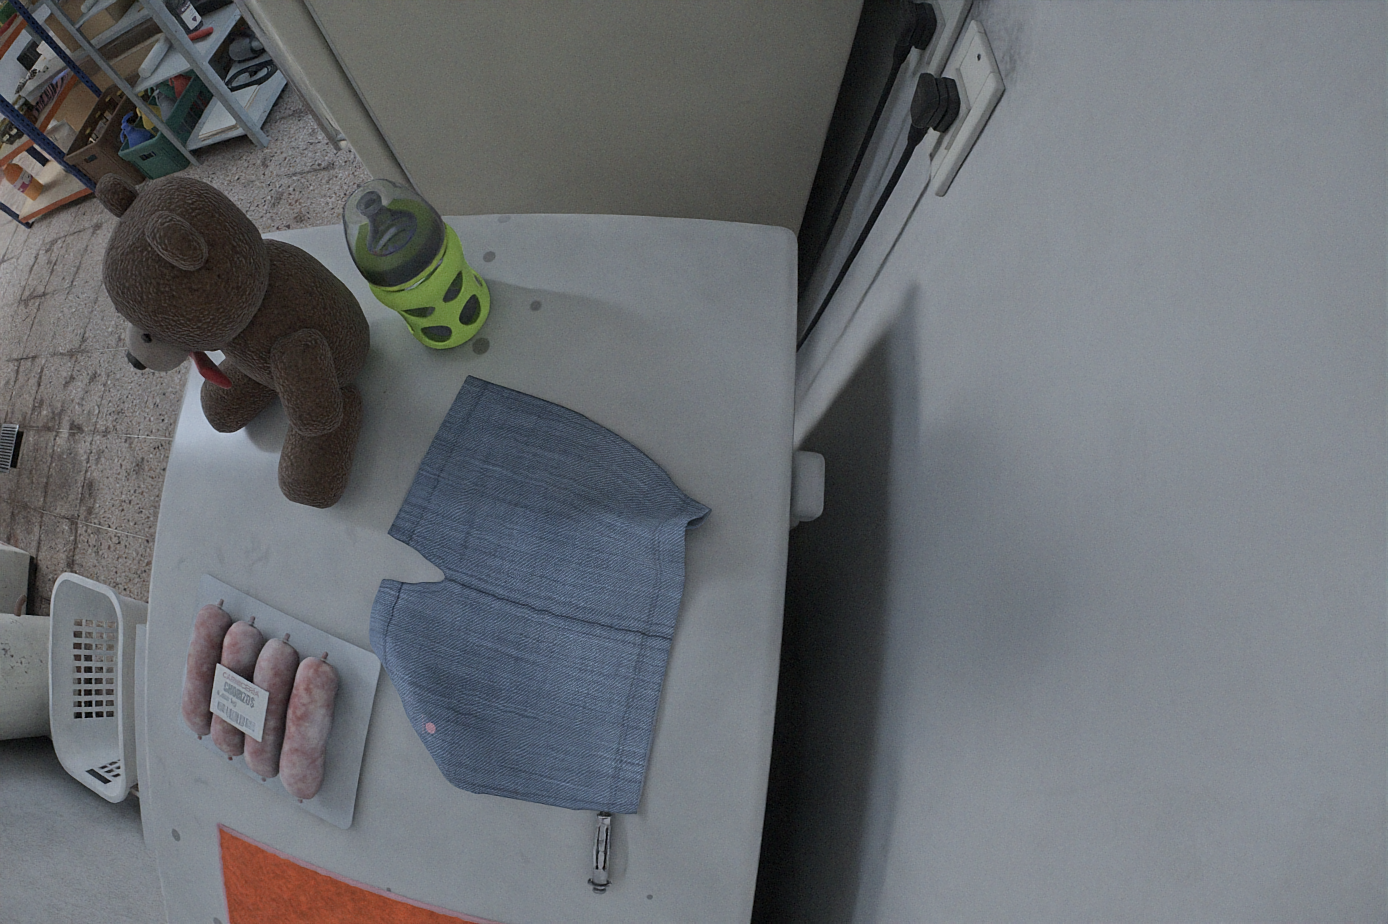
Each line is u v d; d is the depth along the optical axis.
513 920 0.346
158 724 0.367
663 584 0.389
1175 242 0.154
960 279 0.360
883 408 0.529
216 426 0.378
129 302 0.206
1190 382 0.153
